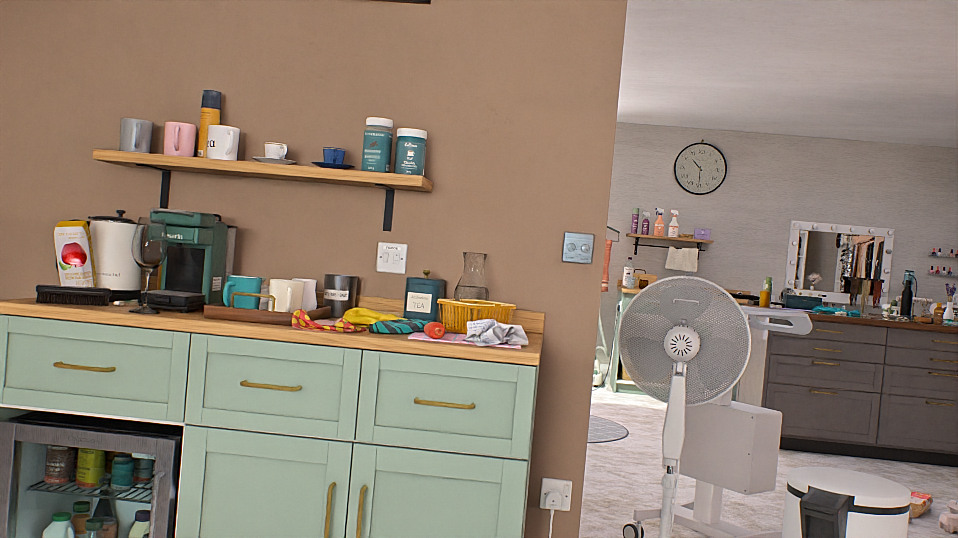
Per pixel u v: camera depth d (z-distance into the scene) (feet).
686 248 26.202
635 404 23.315
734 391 24.690
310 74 8.378
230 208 8.460
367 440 6.685
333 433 6.705
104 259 7.598
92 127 8.552
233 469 6.793
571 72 8.189
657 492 14.475
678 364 9.509
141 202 8.527
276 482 6.769
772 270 26.543
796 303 20.621
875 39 15.321
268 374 6.759
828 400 18.698
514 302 8.267
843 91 19.731
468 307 7.157
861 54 16.407
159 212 7.259
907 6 13.369
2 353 6.896
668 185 26.736
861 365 18.618
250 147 8.435
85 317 6.822
